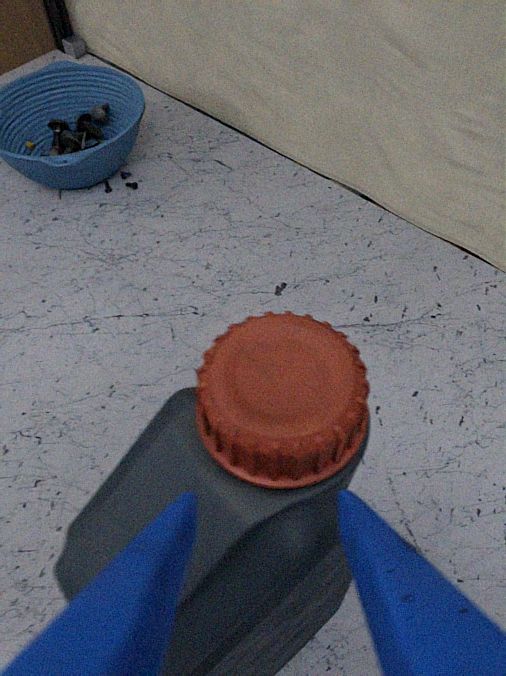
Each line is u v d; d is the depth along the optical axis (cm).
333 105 73.9
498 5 52.7
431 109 64.3
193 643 22.2
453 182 68.3
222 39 80.5
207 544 21.5
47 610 49.4
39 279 72.5
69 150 83.5
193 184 82.8
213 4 77.5
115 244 75.9
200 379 21.2
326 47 69.0
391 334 66.0
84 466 57.3
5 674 7.9
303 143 82.0
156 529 13.5
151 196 81.5
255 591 21.7
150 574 11.1
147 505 23.1
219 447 21.2
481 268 71.7
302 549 21.4
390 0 60.1
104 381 63.2
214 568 21.3
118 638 8.8
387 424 59.2
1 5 129.6
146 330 67.3
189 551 15.0
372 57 65.8
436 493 54.7
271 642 31.4
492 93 58.3
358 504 15.3
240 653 27.6
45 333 67.4
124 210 79.9
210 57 84.5
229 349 21.4
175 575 12.7
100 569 23.6
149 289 71.1
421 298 69.1
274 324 22.1
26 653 8.4
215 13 78.3
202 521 21.8
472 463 56.4
